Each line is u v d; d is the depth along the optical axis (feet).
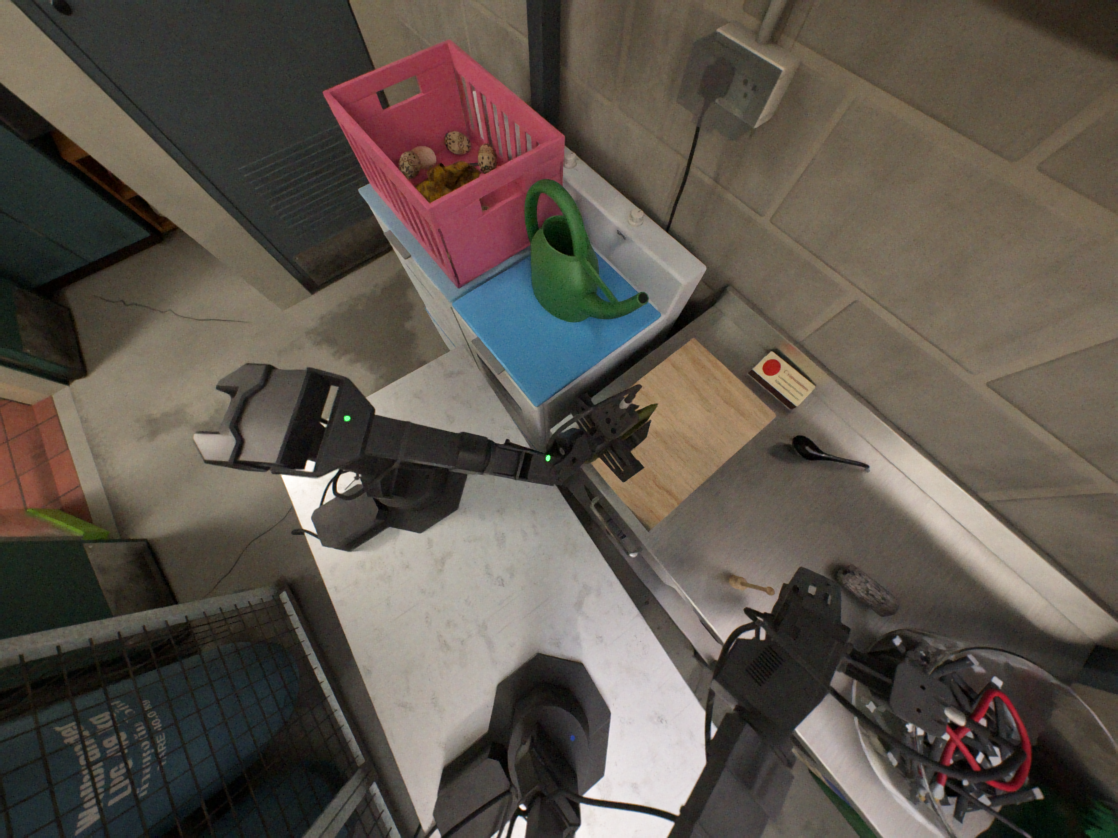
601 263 2.570
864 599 1.848
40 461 4.789
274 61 3.586
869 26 1.279
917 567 1.980
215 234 4.350
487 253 2.403
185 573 4.320
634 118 2.276
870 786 1.652
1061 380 1.426
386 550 2.231
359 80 2.260
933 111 1.278
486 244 2.334
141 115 3.316
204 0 3.065
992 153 1.229
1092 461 1.497
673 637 4.108
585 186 2.459
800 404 2.319
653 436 2.234
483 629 2.083
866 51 1.320
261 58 3.517
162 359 5.338
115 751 2.298
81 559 3.688
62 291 5.762
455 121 2.819
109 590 3.695
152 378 5.228
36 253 5.202
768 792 0.824
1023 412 1.584
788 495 2.115
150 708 2.402
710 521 2.061
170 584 4.278
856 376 2.113
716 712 3.864
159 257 6.014
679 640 4.098
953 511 2.049
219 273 5.903
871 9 1.253
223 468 4.769
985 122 1.202
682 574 1.962
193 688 2.920
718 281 2.517
